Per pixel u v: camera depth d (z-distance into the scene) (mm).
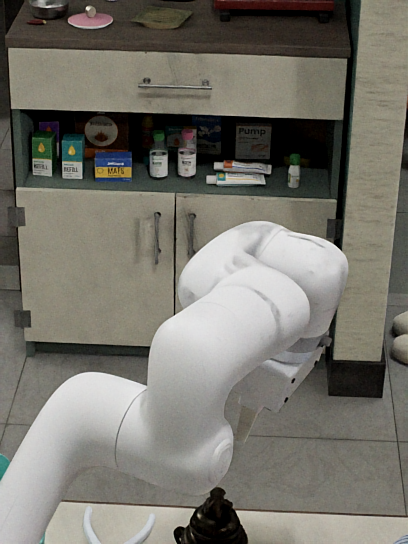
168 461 1099
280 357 1302
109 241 3026
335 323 3015
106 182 3009
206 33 2821
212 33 2822
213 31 2833
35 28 2837
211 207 2967
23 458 1126
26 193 2974
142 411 1119
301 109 2834
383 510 2738
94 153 3115
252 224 1281
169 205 2970
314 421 3011
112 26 2853
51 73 2822
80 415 1135
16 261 3641
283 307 1167
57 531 1577
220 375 1076
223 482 2813
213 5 2990
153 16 2875
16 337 3301
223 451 1111
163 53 2785
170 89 2827
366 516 1611
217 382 1076
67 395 1148
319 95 2815
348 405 3068
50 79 2829
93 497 2762
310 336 1286
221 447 1108
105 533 1576
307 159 3083
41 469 1127
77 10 2947
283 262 1258
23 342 3282
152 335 3151
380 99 2724
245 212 2969
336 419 3019
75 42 2781
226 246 1217
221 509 1462
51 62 2809
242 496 2773
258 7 2895
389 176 2813
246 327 1113
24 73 2825
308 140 3156
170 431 1089
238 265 1193
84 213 2993
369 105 2732
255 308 1137
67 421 1136
